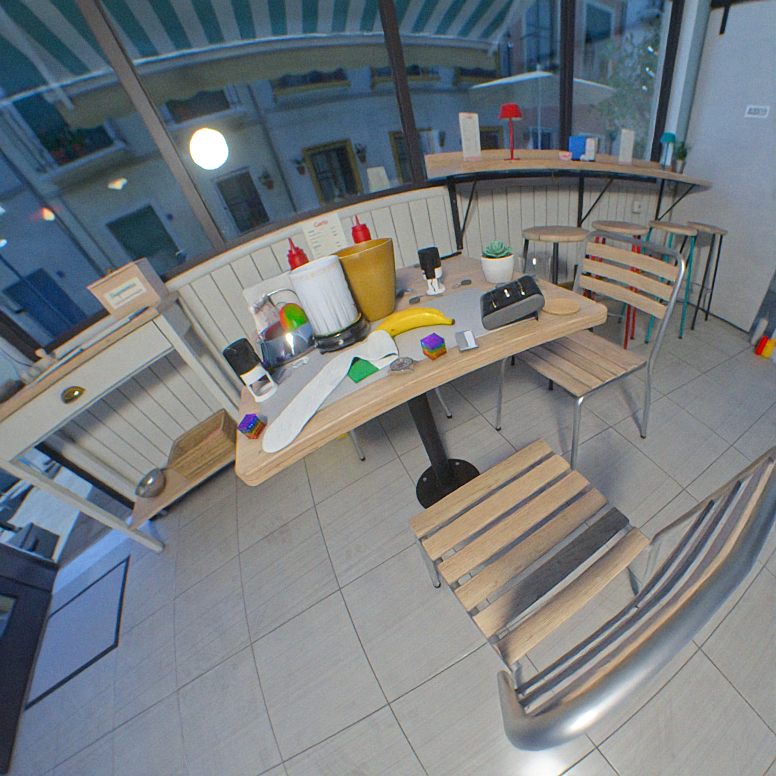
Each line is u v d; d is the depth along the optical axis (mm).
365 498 1219
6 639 598
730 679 765
